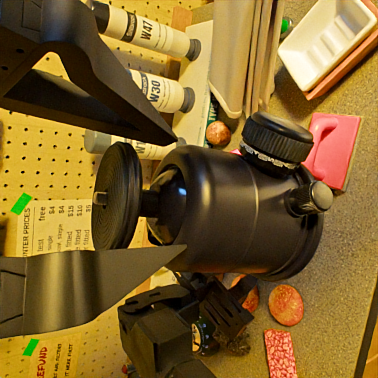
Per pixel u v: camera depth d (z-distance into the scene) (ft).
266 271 0.614
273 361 1.711
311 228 0.571
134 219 0.454
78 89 0.493
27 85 0.458
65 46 0.358
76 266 0.293
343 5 1.432
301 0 1.694
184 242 0.504
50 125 2.027
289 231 0.560
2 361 2.147
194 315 1.341
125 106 0.459
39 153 2.023
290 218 0.559
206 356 2.089
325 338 1.547
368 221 1.412
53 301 0.276
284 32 1.733
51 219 2.144
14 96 0.444
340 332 1.492
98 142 1.859
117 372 2.712
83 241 2.305
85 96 0.495
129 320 1.198
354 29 1.402
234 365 1.985
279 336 1.687
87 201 2.263
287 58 1.573
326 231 1.557
